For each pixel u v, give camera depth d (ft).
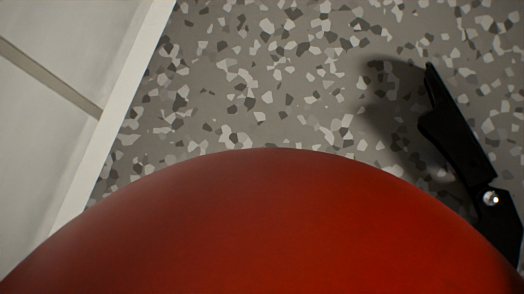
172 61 0.948
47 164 0.845
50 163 0.851
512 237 0.872
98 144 0.935
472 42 0.930
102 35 0.845
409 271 0.300
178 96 0.944
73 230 0.332
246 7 0.947
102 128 0.934
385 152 0.926
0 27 0.654
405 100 0.929
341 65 0.936
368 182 0.332
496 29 0.929
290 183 0.321
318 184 0.322
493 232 0.874
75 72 0.820
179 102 0.943
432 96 0.890
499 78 0.925
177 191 0.323
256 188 0.318
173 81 0.946
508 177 0.916
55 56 0.765
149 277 0.298
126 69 0.936
